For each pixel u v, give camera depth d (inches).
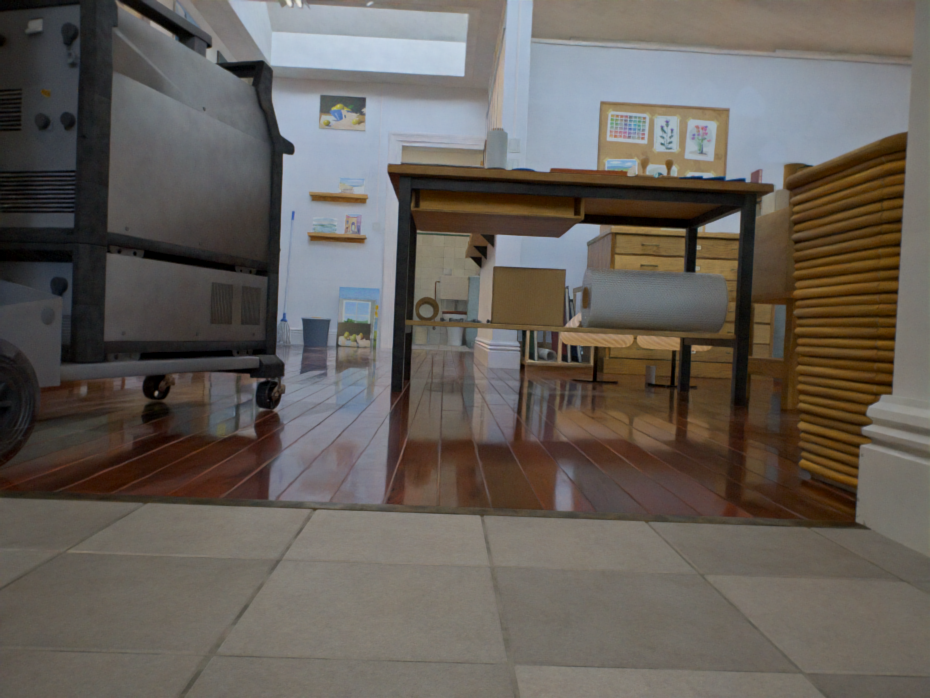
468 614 22.53
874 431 35.34
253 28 246.53
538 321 98.93
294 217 287.86
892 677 19.52
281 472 42.42
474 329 338.54
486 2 212.81
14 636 19.62
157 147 55.56
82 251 49.08
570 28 228.28
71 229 50.69
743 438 66.44
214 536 29.38
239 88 66.94
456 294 390.35
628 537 31.96
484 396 96.84
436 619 22.03
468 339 338.57
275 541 29.08
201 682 17.58
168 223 57.18
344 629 21.01
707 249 170.06
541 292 98.82
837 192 44.21
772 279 104.03
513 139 171.50
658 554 29.65
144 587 23.57
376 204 288.37
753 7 208.35
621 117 197.64
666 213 116.94
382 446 53.15
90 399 73.80
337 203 288.26
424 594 24.05
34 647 19.06
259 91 69.85
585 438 61.92
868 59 199.25
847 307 43.11
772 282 103.99
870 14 209.43
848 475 44.03
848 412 43.91
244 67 72.36
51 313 45.10
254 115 68.73
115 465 42.24
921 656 20.95
